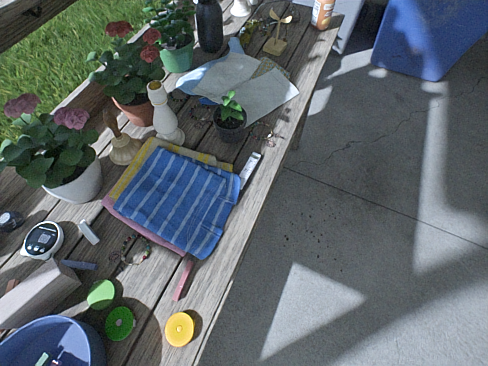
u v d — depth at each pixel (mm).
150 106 745
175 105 865
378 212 1516
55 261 529
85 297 568
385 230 1458
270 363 1160
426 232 1446
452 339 1220
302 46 1014
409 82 2076
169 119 703
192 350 514
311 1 2005
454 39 1772
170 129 718
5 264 611
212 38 948
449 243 1415
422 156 1708
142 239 627
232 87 884
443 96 1987
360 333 1211
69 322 539
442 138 1780
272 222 1502
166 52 864
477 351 1212
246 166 719
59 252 621
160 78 682
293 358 1168
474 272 1349
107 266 602
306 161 1712
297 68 947
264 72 920
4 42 568
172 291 571
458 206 1523
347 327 1223
